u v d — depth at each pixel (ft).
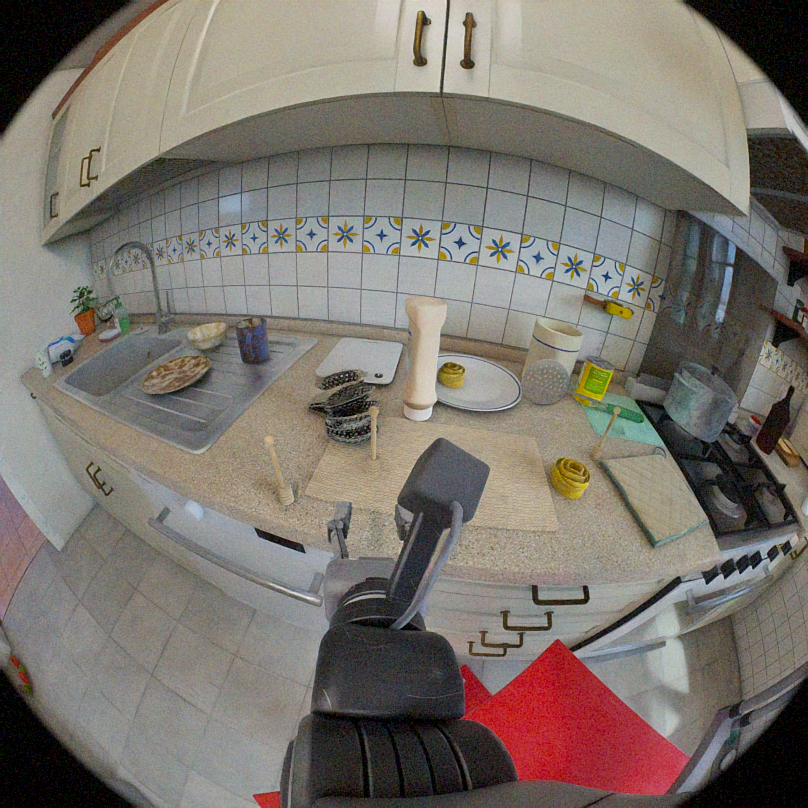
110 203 1.893
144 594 2.572
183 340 2.573
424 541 0.343
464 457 0.340
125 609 2.232
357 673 0.228
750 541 0.897
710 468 1.540
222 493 1.174
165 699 1.454
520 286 2.294
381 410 1.831
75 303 2.665
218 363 2.221
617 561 0.989
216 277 2.693
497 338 2.577
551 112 0.848
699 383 1.552
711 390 1.460
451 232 2.169
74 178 1.062
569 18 0.401
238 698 1.894
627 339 2.290
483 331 2.569
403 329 2.707
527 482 1.384
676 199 1.218
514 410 1.946
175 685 1.696
